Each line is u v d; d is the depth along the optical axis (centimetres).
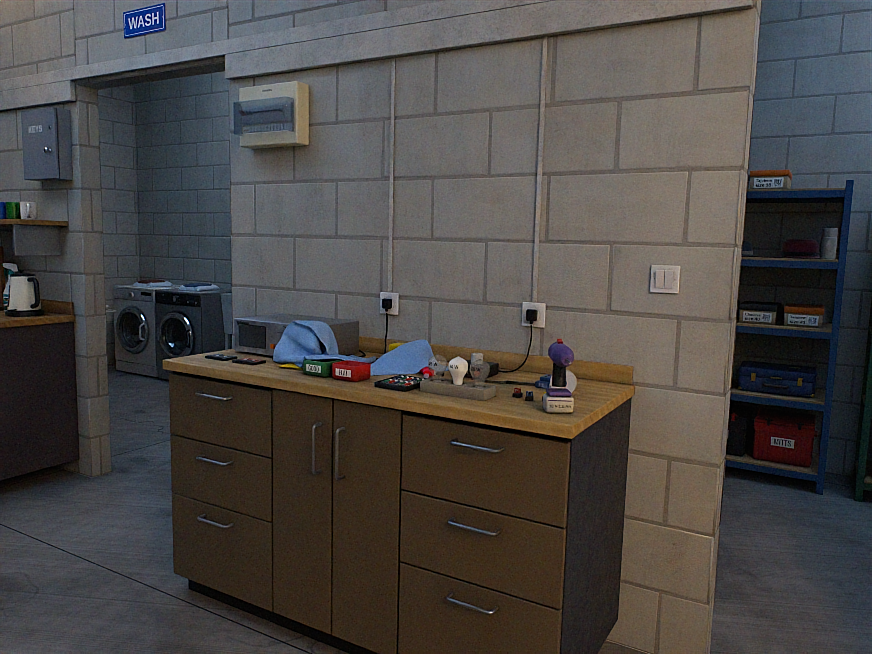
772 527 332.7
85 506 337.7
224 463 229.2
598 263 222.8
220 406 232.3
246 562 233.1
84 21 343.7
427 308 257.6
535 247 232.4
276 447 220.8
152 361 644.5
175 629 233.9
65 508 334.6
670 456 217.1
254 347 256.8
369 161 264.6
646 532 223.1
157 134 692.6
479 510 184.7
